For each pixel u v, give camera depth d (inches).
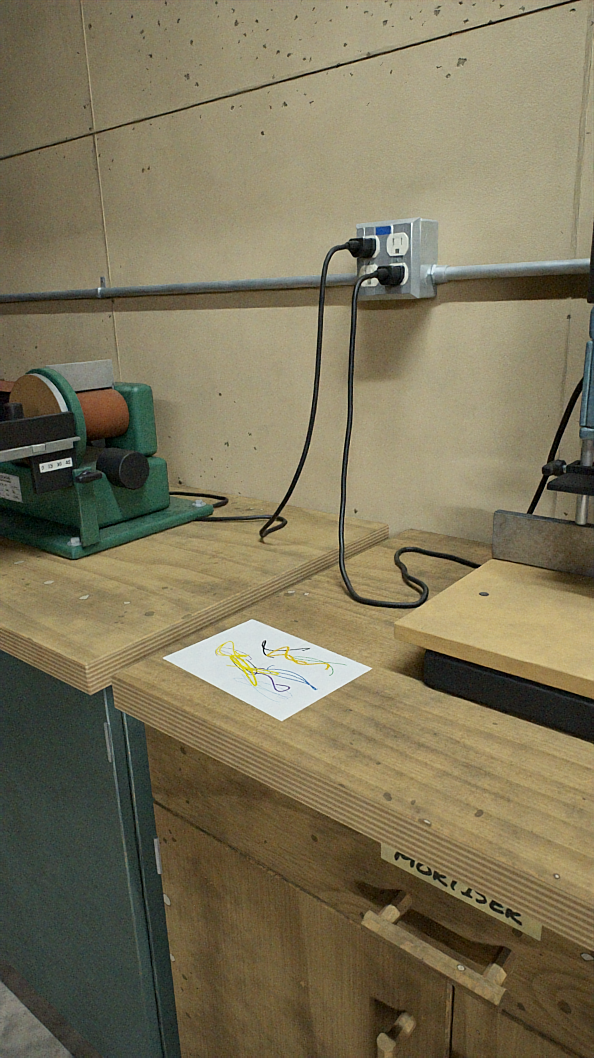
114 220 55.92
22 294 65.04
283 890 26.44
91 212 57.37
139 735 32.89
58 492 44.32
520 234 36.98
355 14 39.51
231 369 52.14
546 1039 20.41
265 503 51.89
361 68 40.09
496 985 19.27
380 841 21.15
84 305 60.94
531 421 39.12
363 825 21.43
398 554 39.97
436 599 28.77
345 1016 26.03
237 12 44.19
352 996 25.47
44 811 38.04
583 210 34.83
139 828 33.90
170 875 31.39
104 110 53.54
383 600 34.56
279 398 49.98
